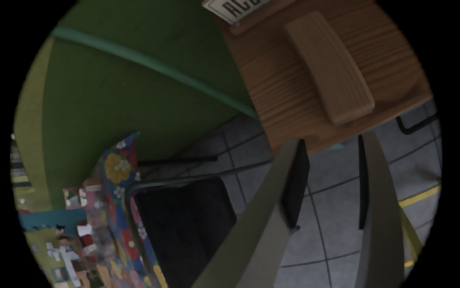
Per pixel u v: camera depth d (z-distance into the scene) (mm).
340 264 833
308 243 959
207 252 780
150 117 790
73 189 792
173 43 439
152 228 454
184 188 845
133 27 331
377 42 135
